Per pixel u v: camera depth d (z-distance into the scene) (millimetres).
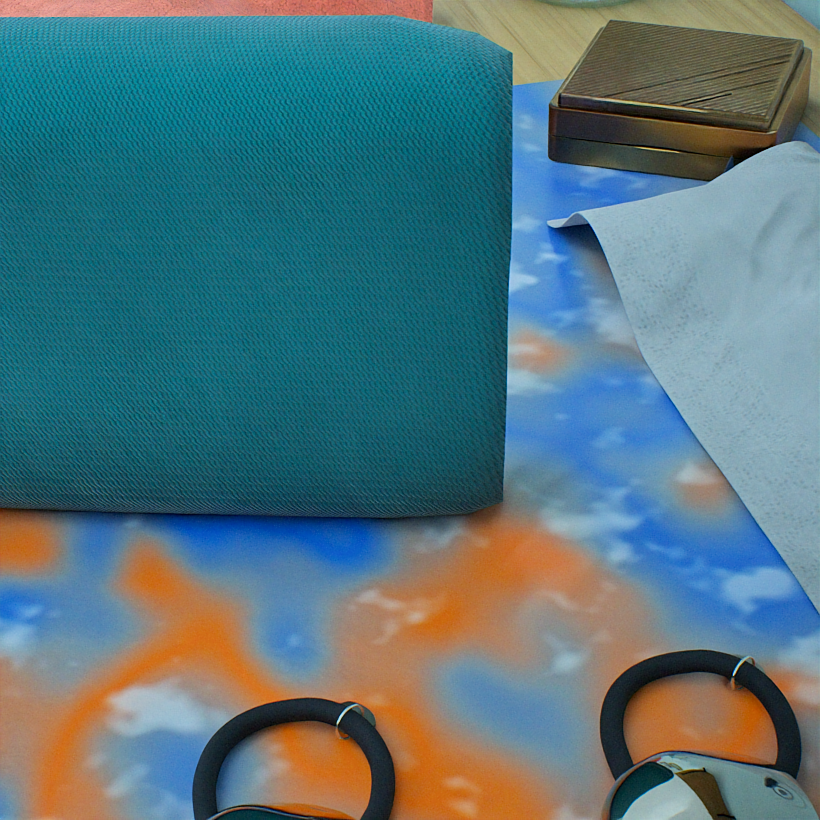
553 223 660
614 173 695
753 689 458
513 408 571
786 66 707
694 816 405
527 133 725
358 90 468
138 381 506
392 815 436
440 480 511
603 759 448
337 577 508
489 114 467
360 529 525
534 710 463
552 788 441
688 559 508
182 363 503
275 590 505
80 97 477
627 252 602
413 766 448
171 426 511
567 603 495
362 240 481
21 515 537
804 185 614
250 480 516
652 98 688
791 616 487
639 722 457
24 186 485
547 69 775
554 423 564
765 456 536
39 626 496
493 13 826
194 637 490
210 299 494
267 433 509
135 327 500
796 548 508
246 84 472
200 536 525
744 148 676
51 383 509
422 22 482
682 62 713
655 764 419
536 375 586
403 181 472
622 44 729
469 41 475
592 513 527
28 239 492
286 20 483
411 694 469
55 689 476
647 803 411
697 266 598
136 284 494
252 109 471
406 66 468
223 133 473
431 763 449
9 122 479
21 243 492
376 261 484
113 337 502
